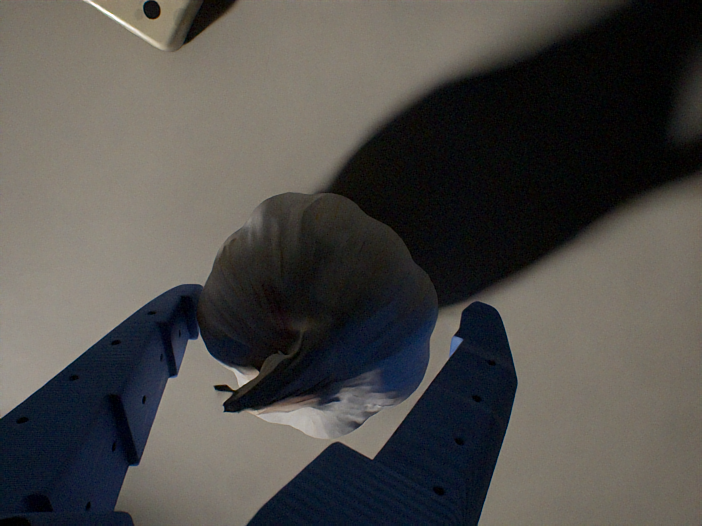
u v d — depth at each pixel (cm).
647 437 15.2
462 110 12.9
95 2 11.6
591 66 12.6
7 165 13.4
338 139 13.1
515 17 12.3
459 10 12.3
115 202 13.6
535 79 12.6
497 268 13.9
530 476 15.6
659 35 12.4
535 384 14.8
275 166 13.3
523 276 14.0
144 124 13.0
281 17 12.4
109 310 14.4
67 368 9.4
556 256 13.8
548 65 12.6
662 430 15.2
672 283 14.0
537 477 15.6
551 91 12.7
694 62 12.5
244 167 13.3
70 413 8.5
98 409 8.6
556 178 13.3
